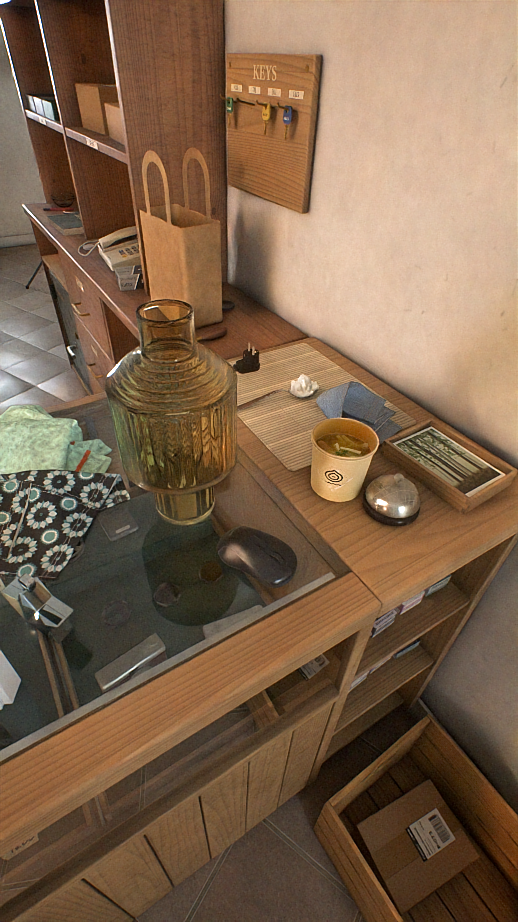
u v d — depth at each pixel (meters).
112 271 1.490
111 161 1.634
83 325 1.876
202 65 1.091
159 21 1.006
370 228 0.893
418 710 1.294
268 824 1.141
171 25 1.021
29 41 1.812
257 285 1.311
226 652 0.516
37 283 3.803
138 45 1.010
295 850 1.104
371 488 0.672
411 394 0.941
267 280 1.258
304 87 0.895
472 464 0.740
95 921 0.792
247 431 0.827
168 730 0.455
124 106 1.058
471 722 1.128
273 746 0.759
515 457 0.786
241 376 0.967
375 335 0.974
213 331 1.127
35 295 3.612
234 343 1.130
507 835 1.010
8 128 4.015
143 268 1.293
